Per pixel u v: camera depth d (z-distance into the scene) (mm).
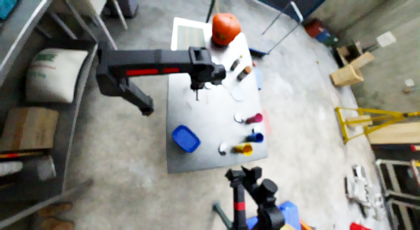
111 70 202
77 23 1126
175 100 670
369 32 3121
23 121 551
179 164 581
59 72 708
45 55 679
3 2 375
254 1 2923
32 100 674
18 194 528
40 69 635
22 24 414
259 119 747
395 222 2257
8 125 518
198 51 285
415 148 2193
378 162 2726
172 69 267
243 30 1958
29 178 570
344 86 3226
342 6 2965
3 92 577
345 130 2439
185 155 604
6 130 509
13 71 623
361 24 3289
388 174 2704
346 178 2058
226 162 663
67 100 759
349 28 3621
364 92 3337
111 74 210
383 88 2897
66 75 744
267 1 2914
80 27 1176
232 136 721
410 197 2193
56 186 612
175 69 271
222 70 364
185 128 568
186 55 269
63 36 980
